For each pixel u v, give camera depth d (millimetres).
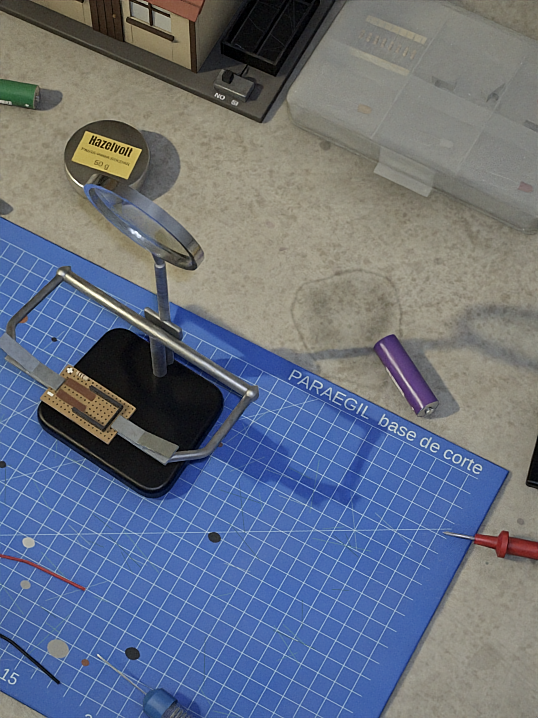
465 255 1036
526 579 950
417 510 962
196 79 1081
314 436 981
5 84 1067
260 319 1016
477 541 948
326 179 1058
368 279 1028
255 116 1070
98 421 903
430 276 1030
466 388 999
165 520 958
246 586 942
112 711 912
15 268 1025
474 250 1038
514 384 1000
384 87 1087
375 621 935
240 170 1060
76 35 1094
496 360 1006
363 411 988
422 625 934
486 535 950
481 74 1092
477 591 946
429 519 960
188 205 1049
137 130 1051
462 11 1113
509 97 1085
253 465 973
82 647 927
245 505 962
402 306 1021
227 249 1036
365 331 1013
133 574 944
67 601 937
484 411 992
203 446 977
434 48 1100
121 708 913
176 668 922
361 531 957
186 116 1076
